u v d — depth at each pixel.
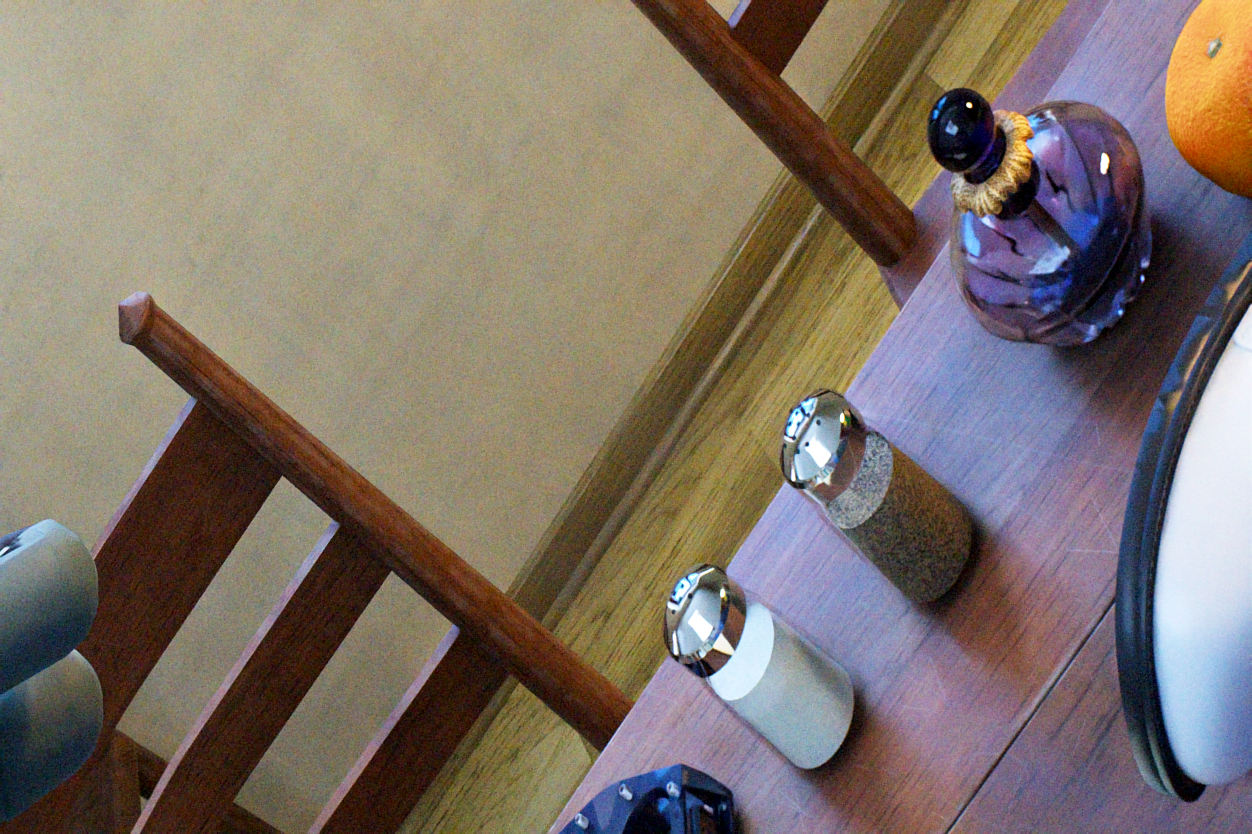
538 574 2.224
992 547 0.797
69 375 2.043
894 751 0.797
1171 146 0.804
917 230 1.351
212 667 2.193
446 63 2.019
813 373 2.066
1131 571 0.611
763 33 1.306
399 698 2.257
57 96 1.943
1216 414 0.620
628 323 2.163
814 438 0.773
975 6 2.086
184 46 1.954
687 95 2.088
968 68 2.058
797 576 0.878
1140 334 0.780
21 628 0.248
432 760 1.315
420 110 2.030
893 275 1.353
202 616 2.170
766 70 1.312
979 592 0.794
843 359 2.039
